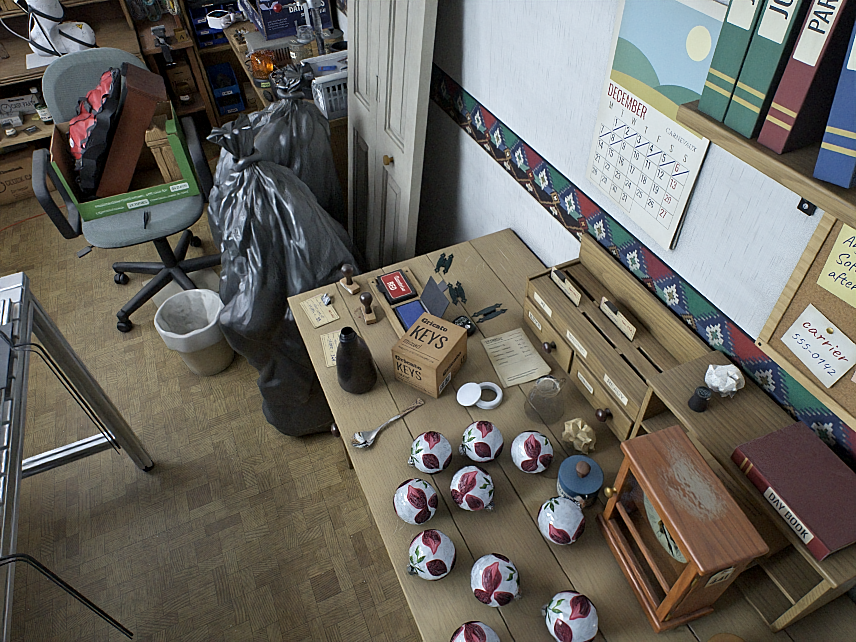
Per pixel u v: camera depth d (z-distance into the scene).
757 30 0.582
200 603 1.711
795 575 0.864
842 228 0.747
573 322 1.209
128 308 2.461
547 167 1.380
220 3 3.255
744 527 0.760
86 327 2.546
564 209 1.370
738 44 0.607
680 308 1.103
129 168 2.224
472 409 1.229
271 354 1.795
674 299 1.110
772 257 0.873
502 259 1.562
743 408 0.940
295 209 1.593
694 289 1.051
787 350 0.891
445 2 1.592
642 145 1.044
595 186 1.228
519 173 1.516
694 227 1.001
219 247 2.136
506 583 0.910
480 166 1.724
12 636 1.674
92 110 2.084
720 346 1.036
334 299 1.487
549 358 1.315
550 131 1.318
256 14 2.539
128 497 1.963
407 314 1.417
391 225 2.009
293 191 1.607
